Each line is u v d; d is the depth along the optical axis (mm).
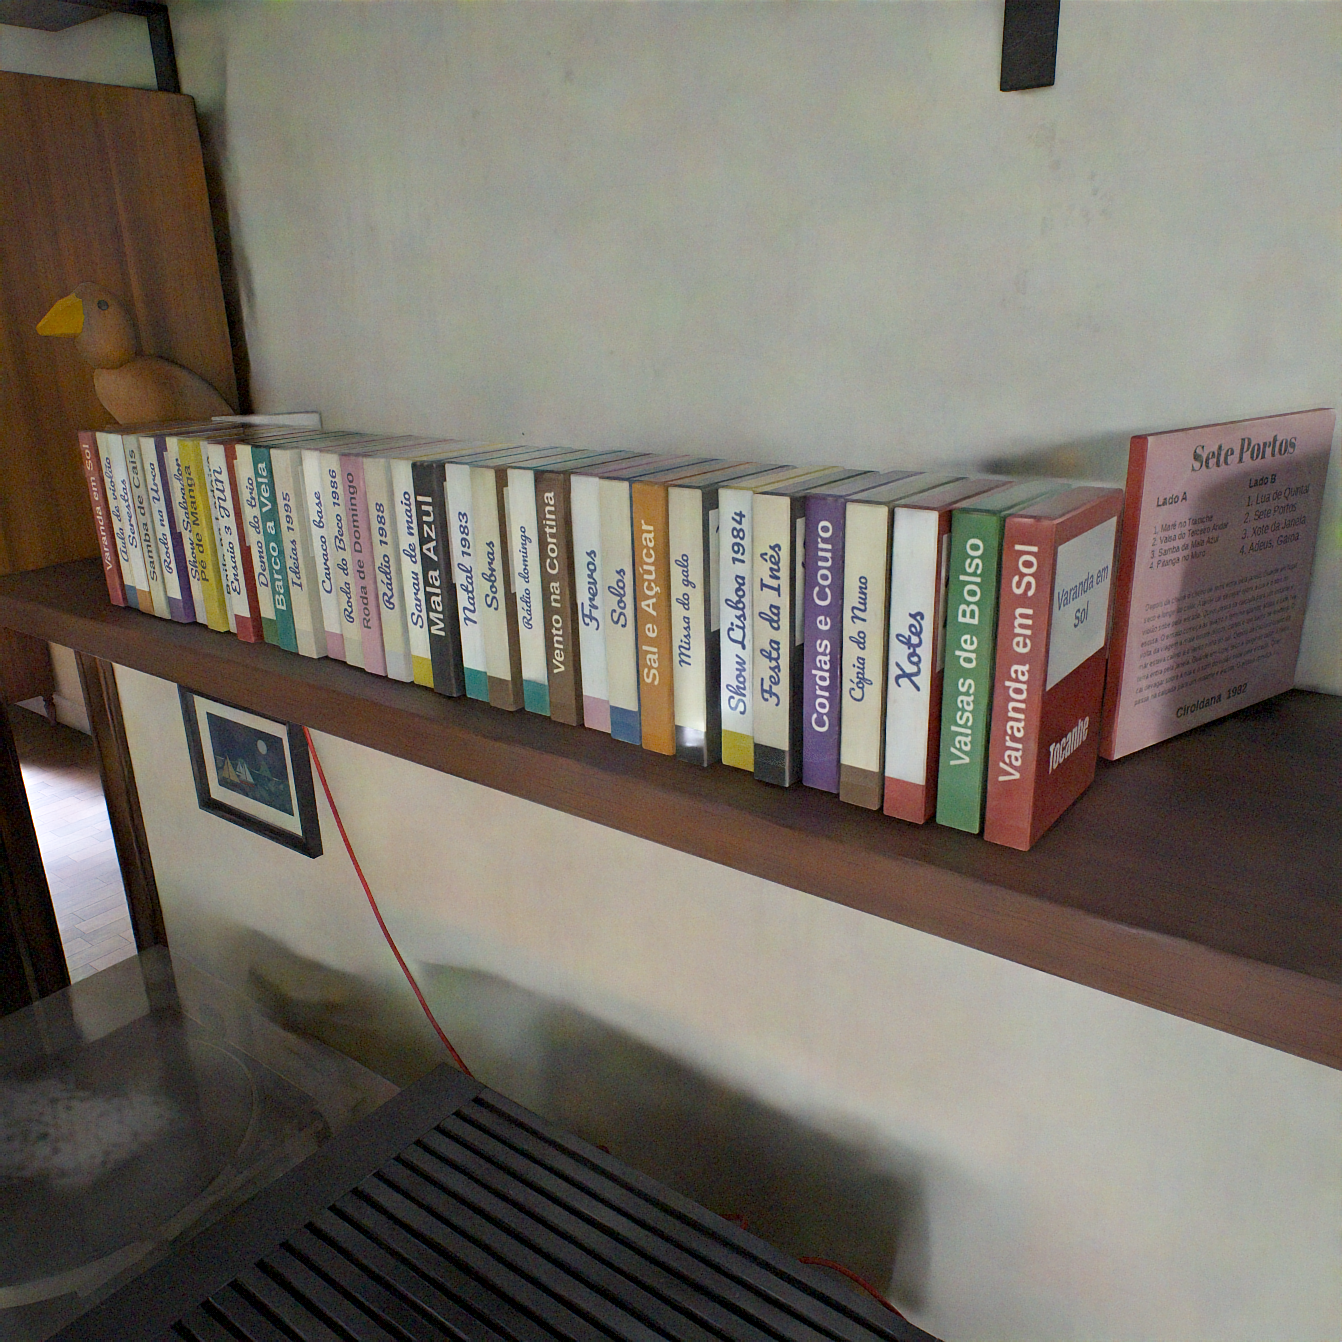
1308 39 443
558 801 451
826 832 375
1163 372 508
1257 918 317
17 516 787
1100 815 381
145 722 1240
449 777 924
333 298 848
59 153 768
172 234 840
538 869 885
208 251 864
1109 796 395
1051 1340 700
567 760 442
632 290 676
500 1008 970
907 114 547
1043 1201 675
